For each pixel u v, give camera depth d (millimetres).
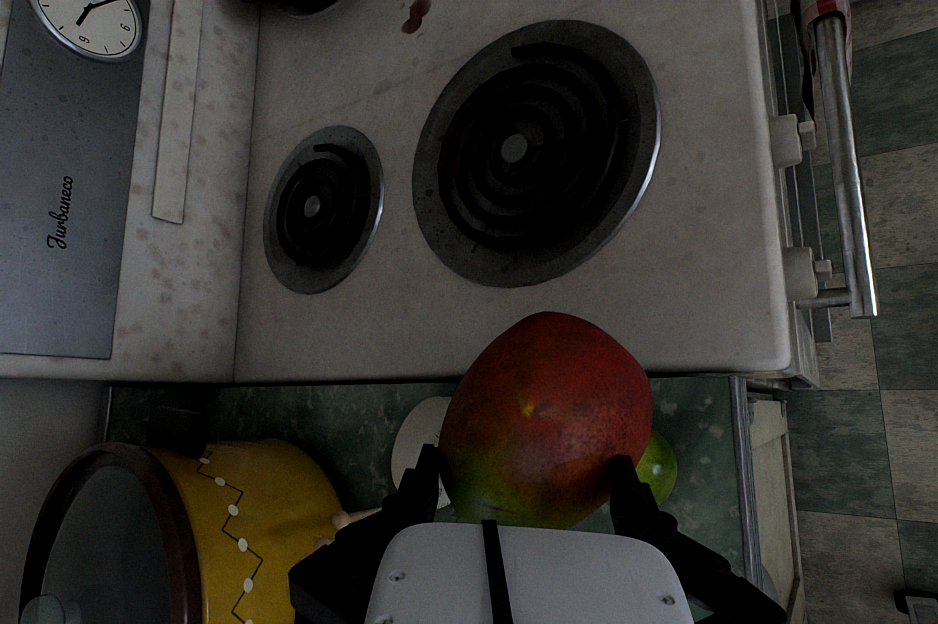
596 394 256
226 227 683
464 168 514
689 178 397
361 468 525
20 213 506
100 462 460
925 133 1050
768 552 684
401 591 169
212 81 687
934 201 1028
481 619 156
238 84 718
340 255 592
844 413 1058
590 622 155
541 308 449
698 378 370
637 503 221
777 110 583
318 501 485
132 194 593
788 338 354
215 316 659
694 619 350
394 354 530
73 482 481
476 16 534
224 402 663
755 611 182
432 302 513
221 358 661
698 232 388
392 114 580
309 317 607
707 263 382
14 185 504
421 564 180
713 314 375
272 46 727
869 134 1100
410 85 571
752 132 378
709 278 380
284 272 636
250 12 745
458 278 500
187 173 647
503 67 505
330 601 186
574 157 451
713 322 374
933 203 1028
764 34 528
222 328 665
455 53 542
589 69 444
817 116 1157
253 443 520
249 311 670
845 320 1078
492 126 491
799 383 909
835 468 1053
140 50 613
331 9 665
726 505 349
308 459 524
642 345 398
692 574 209
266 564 416
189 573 366
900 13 1101
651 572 178
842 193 499
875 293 477
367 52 617
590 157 433
